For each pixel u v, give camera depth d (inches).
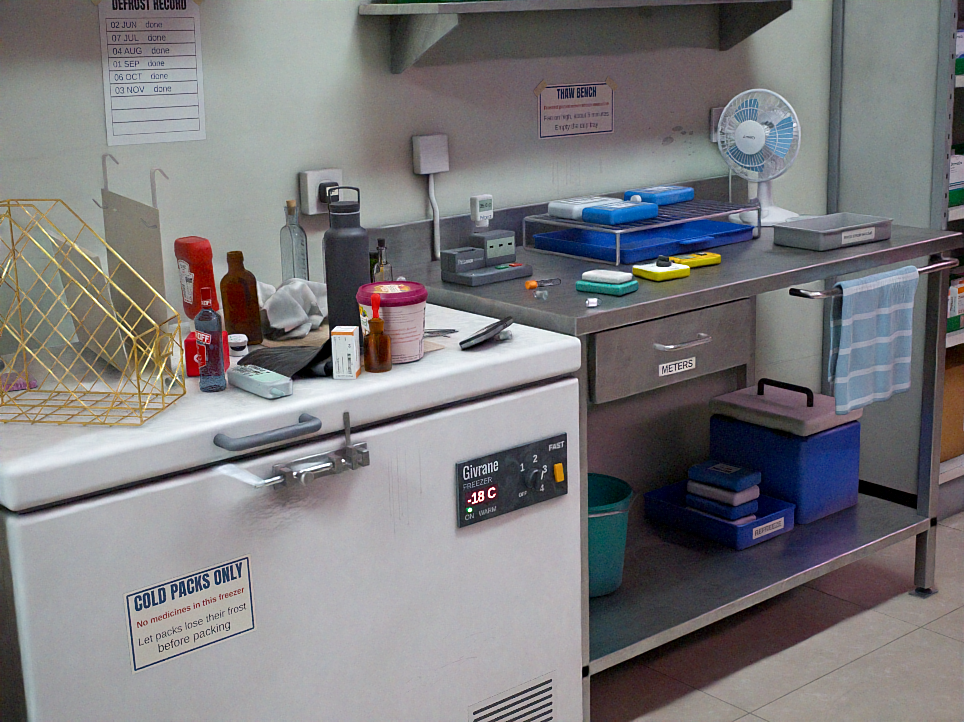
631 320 103.77
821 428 133.68
